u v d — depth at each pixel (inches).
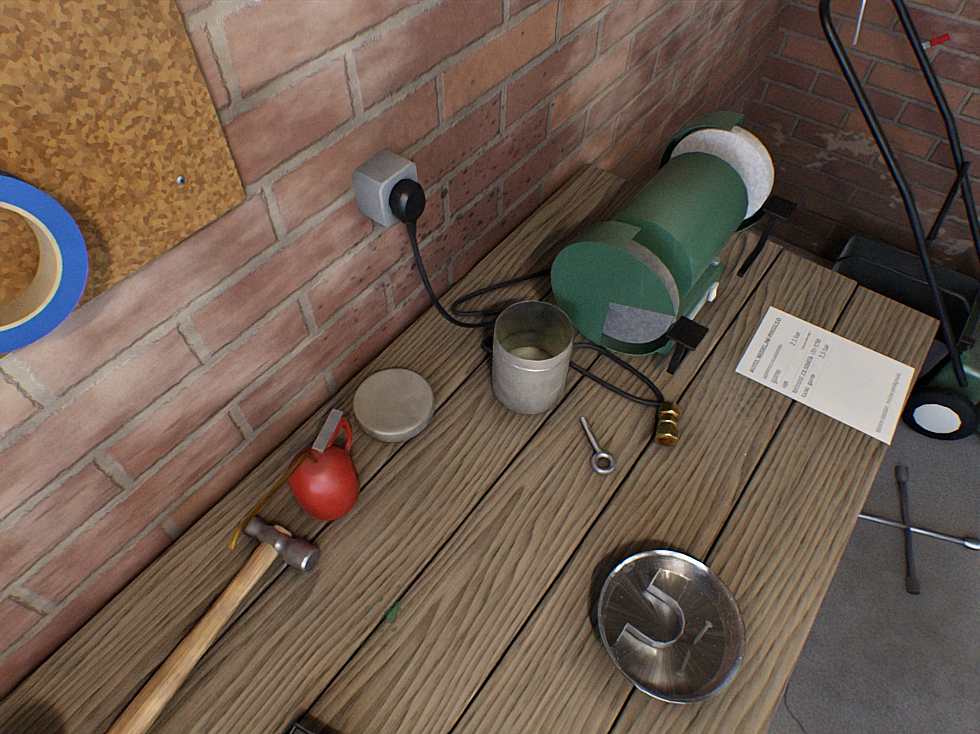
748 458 31.92
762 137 85.71
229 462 30.73
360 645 26.55
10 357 19.32
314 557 27.88
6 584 23.45
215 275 24.26
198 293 24.02
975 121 70.02
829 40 54.76
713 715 25.02
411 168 28.17
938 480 70.59
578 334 36.62
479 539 29.20
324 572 28.22
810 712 56.68
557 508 30.16
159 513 28.42
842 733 55.73
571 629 26.91
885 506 68.65
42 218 15.26
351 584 27.92
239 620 26.96
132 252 19.58
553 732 24.62
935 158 74.73
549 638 26.68
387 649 26.33
